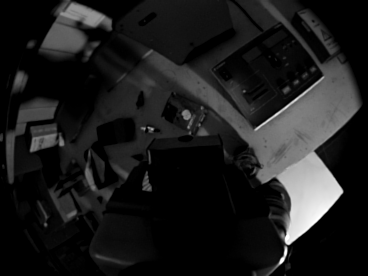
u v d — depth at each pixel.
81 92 0.510
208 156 0.140
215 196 0.064
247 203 0.089
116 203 0.086
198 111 0.386
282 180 0.425
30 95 0.416
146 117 0.448
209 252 0.059
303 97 0.298
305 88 0.256
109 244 0.058
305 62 0.244
